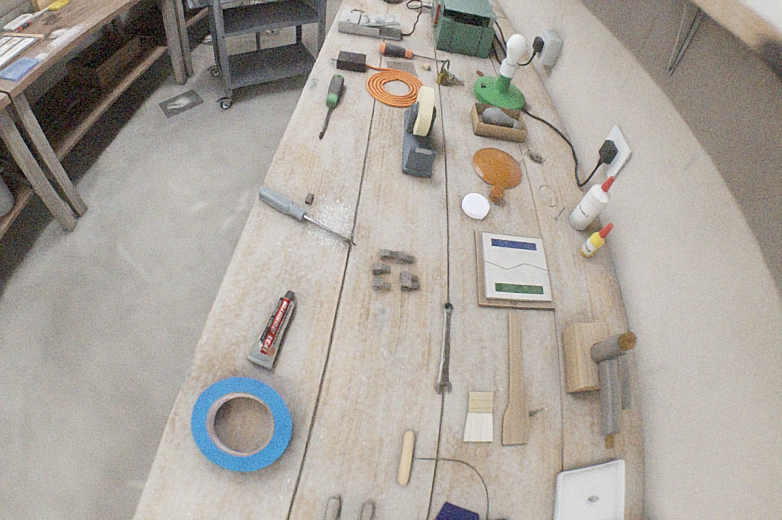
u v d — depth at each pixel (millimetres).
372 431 335
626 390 262
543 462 271
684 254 331
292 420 345
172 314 1230
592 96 687
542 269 491
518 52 768
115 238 1464
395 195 632
